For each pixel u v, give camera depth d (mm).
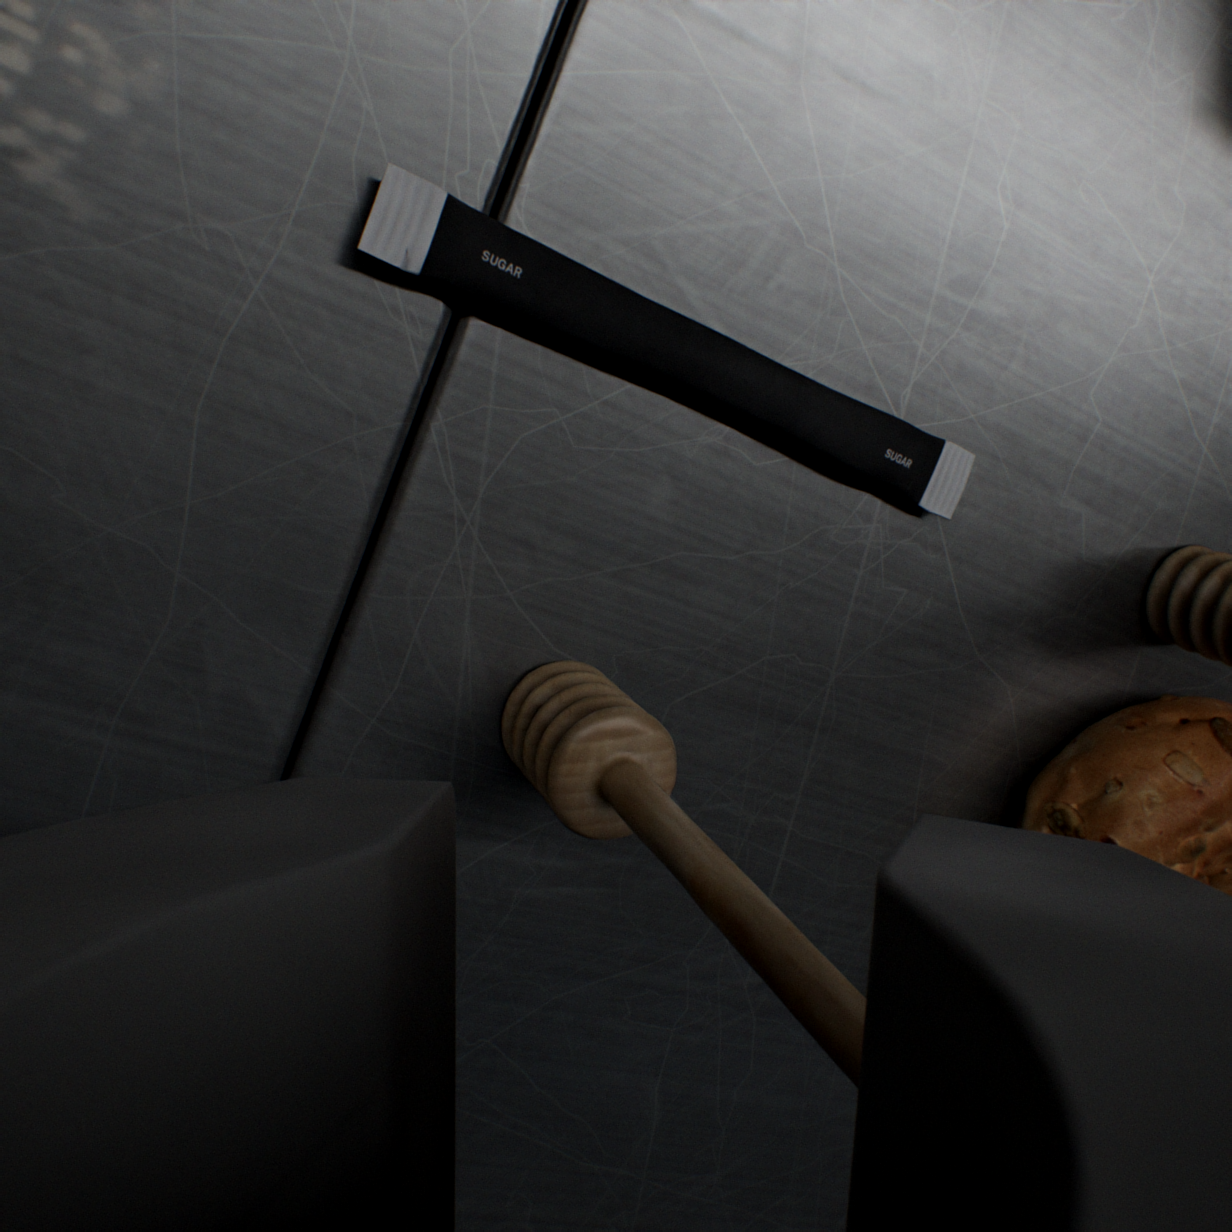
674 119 182
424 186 166
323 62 161
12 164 151
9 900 53
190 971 54
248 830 70
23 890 55
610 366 189
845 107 192
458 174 172
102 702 173
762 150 189
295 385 171
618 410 191
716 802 219
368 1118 70
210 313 164
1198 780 229
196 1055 55
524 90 173
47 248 155
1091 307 222
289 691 183
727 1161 244
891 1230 63
